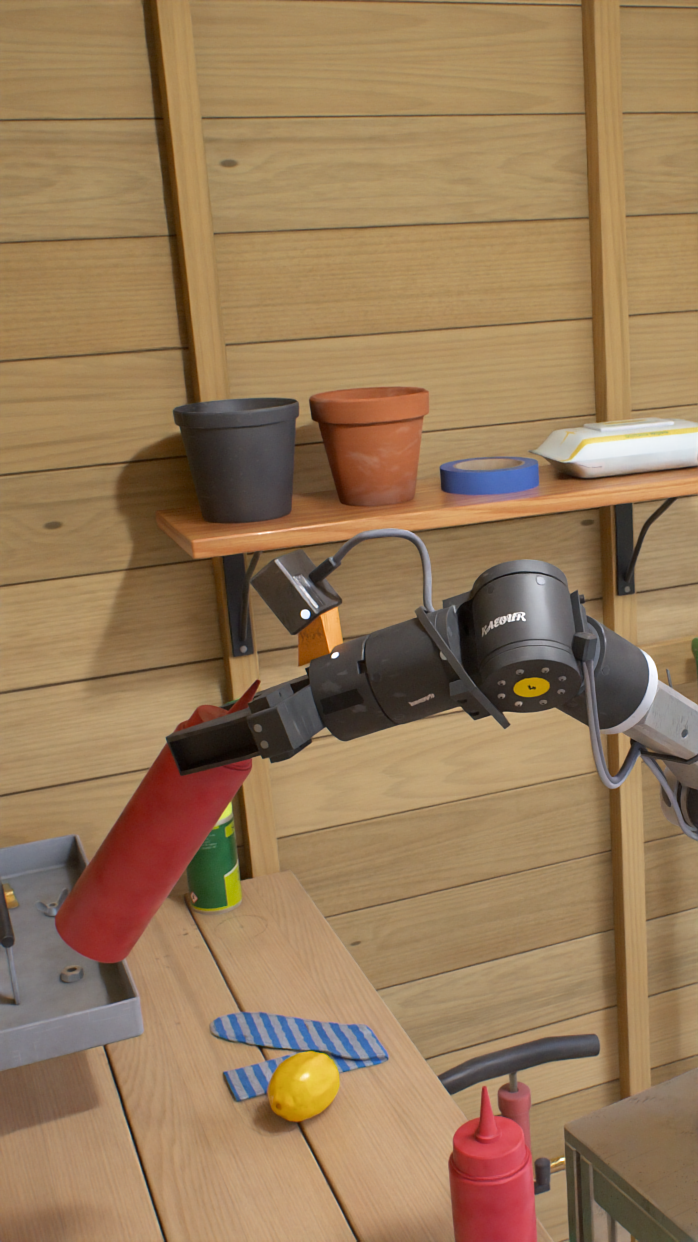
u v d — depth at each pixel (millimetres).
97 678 1655
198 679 1704
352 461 1544
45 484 1581
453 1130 1209
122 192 1545
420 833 1874
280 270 1633
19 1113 1261
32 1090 1295
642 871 1993
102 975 1318
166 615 1670
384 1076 1292
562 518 1854
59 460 1582
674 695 912
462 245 1715
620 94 1718
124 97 1524
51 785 1662
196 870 1606
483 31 1666
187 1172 1170
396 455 1548
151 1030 1386
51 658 1627
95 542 1618
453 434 1766
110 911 900
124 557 1635
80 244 1539
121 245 1557
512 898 1956
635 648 887
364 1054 1316
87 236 1541
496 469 1610
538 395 1801
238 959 1516
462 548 1806
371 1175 1156
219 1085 1290
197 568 1673
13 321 1529
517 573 831
